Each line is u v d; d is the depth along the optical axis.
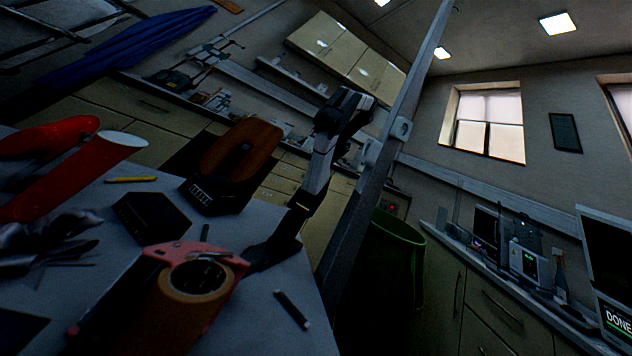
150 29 1.658
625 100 1.780
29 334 0.168
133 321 0.200
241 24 2.176
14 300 0.203
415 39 3.100
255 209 0.590
